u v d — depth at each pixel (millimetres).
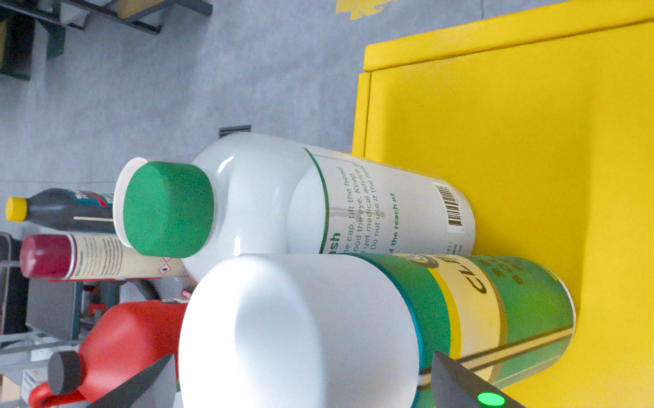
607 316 242
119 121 2983
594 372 244
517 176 277
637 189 238
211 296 140
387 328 134
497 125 287
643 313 232
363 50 1756
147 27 2728
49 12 3735
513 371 197
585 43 259
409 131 327
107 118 3096
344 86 1802
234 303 133
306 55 1948
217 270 140
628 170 241
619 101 246
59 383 550
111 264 726
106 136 3086
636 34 243
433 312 152
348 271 141
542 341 213
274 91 2058
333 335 118
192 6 2336
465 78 303
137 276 773
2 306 3682
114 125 3024
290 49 2013
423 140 319
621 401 235
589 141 254
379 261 158
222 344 135
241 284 132
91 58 3332
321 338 115
